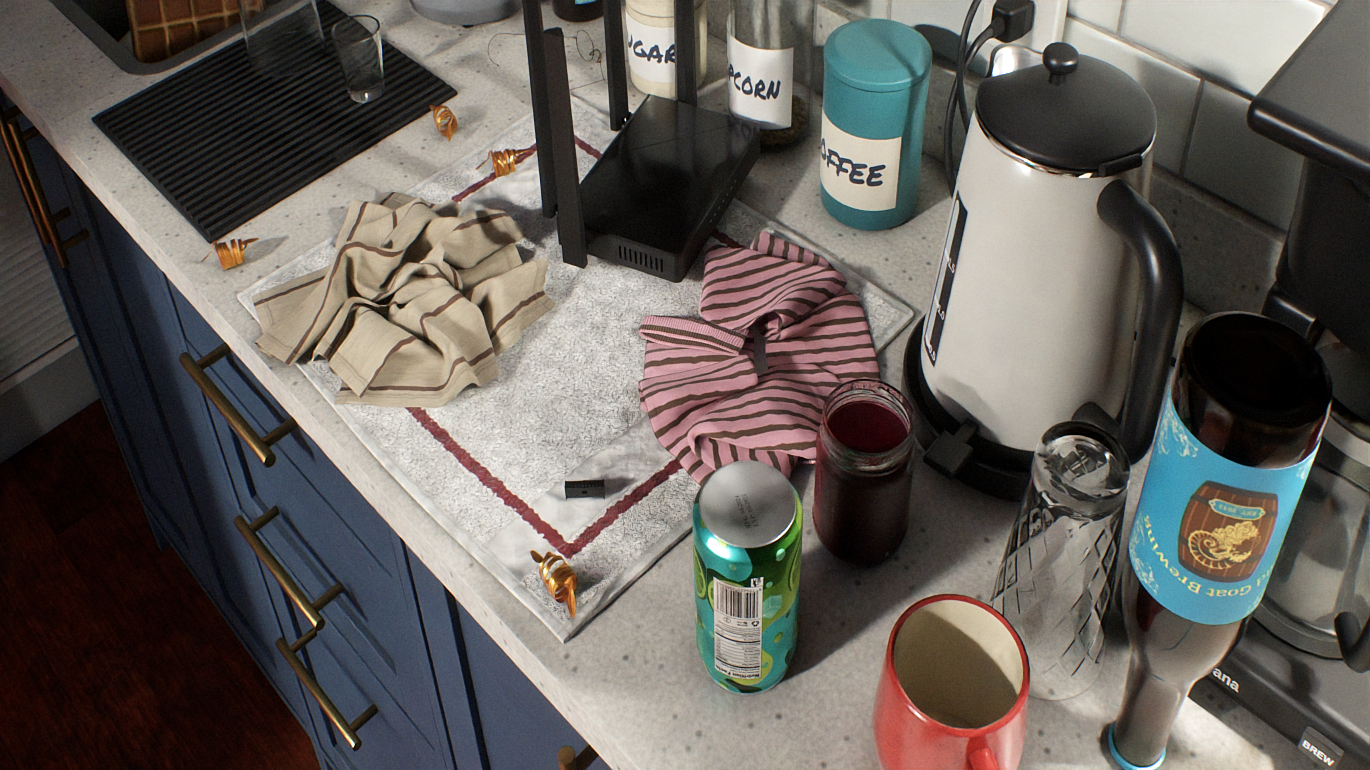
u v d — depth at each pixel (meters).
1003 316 0.785
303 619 1.432
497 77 1.236
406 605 1.033
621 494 0.851
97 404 2.296
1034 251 0.753
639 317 0.974
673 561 0.816
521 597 0.794
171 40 1.426
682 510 0.840
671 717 0.736
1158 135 0.943
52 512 2.116
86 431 2.248
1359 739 0.664
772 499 0.699
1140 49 0.925
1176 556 0.577
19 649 1.921
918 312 0.975
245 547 1.466
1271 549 0.563
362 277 0.971
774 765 0.713
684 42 1.096
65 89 1.256
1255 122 0.561
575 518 0.838
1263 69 0.855
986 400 0.820
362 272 0.971
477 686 1.010
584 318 0.976
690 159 1.050
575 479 0.861
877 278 1.005
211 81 1.242
